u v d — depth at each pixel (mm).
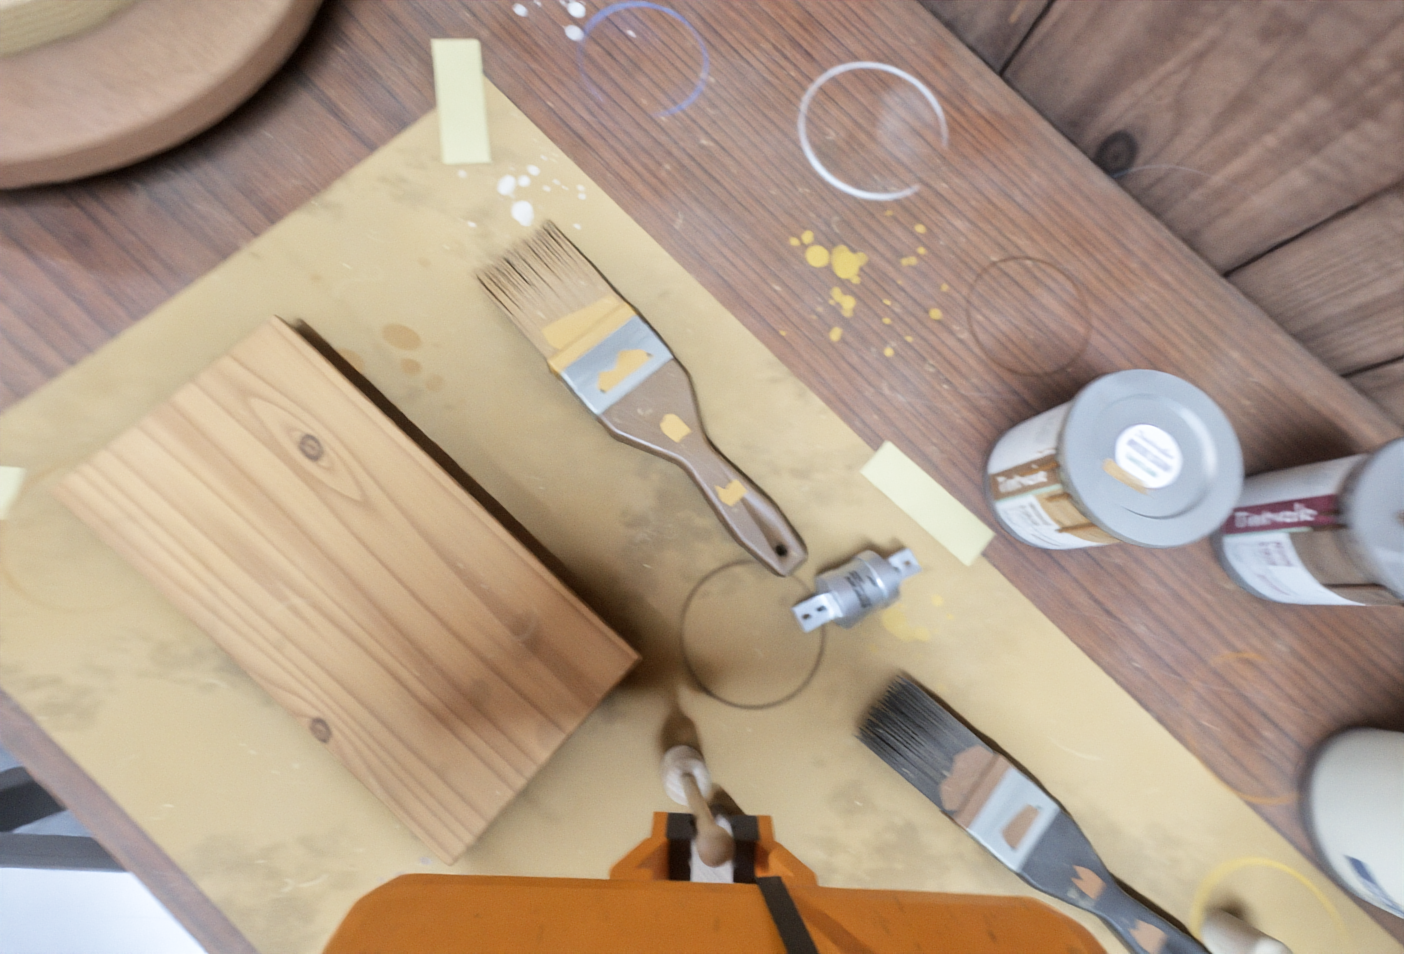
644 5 387
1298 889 339
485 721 295
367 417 312
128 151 311
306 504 303
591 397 328
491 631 302
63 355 321
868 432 357
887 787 326
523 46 375
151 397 321
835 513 347
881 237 378
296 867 294
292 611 294
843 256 372
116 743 295
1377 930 339
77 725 295
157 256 333
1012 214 389
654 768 316
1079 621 351
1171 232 399
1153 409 296
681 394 334
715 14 391
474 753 292
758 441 349
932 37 404
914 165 388
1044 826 316
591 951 167
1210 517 287
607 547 332
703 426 348
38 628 300
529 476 334
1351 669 362
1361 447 386
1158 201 405
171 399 305
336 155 352
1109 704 345
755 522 327
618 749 316
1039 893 325
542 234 344
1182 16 337
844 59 395
